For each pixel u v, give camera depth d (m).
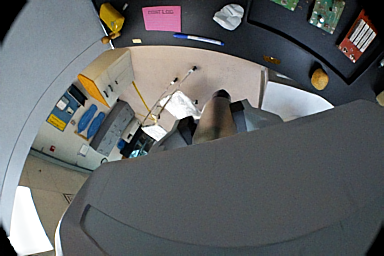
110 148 3.211
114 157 4.039
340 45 0.071
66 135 1.933
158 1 0.174
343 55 0.082
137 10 0.203
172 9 0.190
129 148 4.266
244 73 1.128
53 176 1.286
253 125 0.067
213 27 0.210
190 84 1.667
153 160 0.052
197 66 1.327
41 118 0.190
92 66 1.140
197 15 0.193
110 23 0.217
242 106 0.072
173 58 1.341
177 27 0.237
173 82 1.626
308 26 0.098
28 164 0.789
